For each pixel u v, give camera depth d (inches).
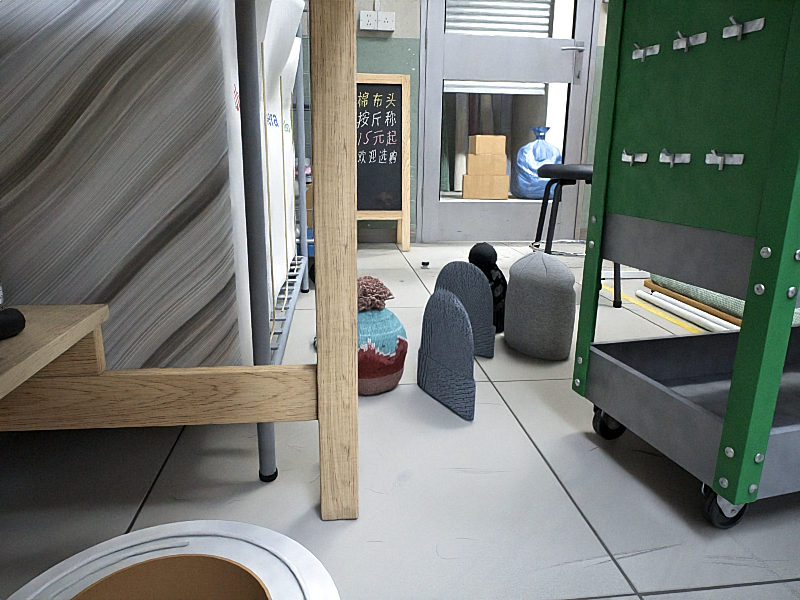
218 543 23.47
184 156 28.54
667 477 33.15
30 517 28.67
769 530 28.40
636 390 32.13
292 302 51.58
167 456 34.87
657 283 80.40
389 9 108.54
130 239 29.46
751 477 25.46
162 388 26.62
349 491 28.51
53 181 28.53
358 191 107.43
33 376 25.79
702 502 28.42
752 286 24.11
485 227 121.64
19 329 20.71
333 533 27.94
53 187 28.58
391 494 31.23
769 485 26.15
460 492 31.49
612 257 34.07
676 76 27.88
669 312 68.74
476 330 52.61
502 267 95.23
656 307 70.96
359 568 25.59
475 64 112.93
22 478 32.08
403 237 109.28
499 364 51.04
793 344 42.86
